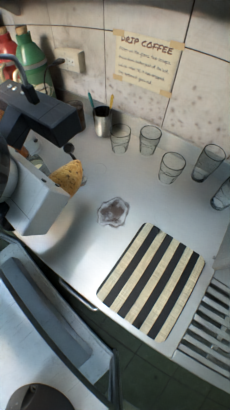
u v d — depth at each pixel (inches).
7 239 42.08
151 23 13.42
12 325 19.32
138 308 15.19
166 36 13.70
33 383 15.91
